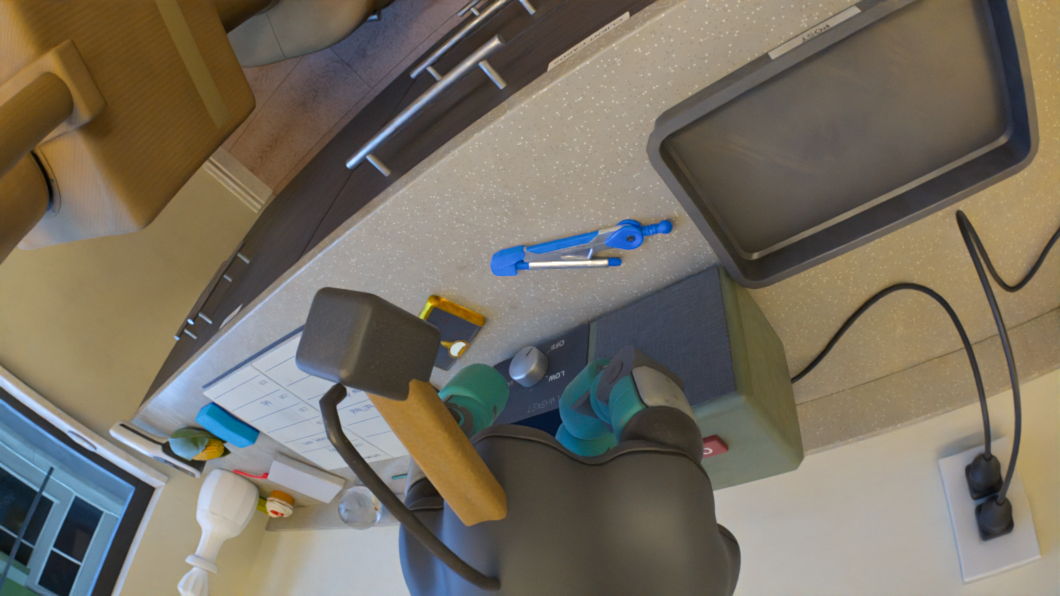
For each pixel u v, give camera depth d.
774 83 0.276
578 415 0.200
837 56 0.253
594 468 0.132
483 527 0.116
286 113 1.369
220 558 1.088
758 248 0.371
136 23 0.438
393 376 0.098
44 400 0.867
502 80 0.397
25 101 0.305
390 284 0.472
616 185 0.356
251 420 0.749
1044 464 0.302
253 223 1.518
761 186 0.331
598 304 0.450
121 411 1.028
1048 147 0.247
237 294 0.765
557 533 0.114
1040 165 0.259
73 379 0.954
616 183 0.355
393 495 0.090
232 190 1.483
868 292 0.386
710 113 0.300
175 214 1.307
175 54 0.503
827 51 0.252
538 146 0.343
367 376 0.092
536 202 0.379
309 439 0.757
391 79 1.258
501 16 0.680
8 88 0.344
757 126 0.299
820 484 0.461
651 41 0.276
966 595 0.297
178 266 1.272
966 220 0.303
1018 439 0.243
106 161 0.429
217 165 1.457
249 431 0.791
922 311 0.390
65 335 0.967
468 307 0.479
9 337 0.849
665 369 0.177
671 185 0.314
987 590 0.285
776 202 0.338
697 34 0.267
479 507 0.115
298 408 0.679
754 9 0.248
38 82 0.319
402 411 0.105
